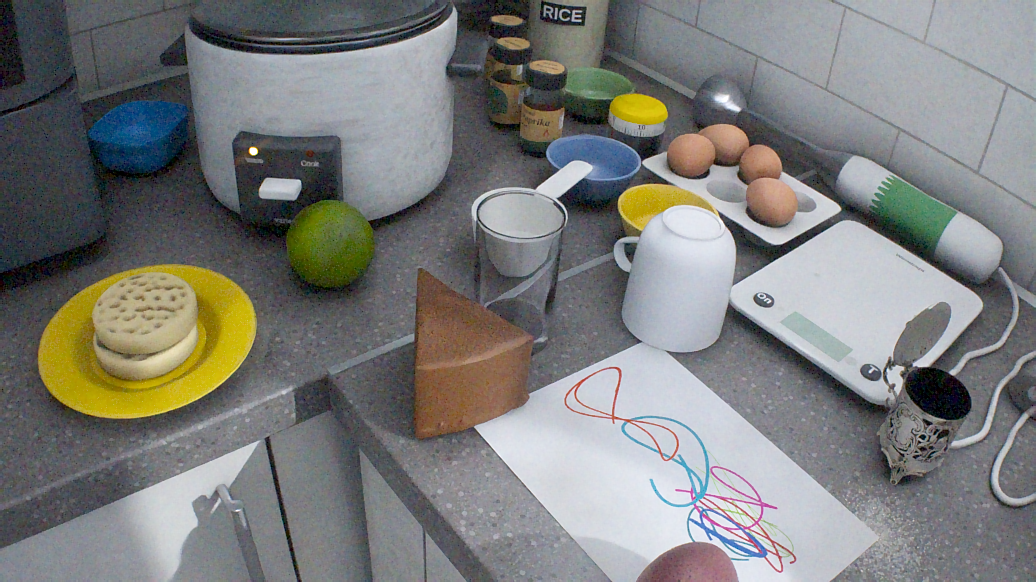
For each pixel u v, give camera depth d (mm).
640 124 837
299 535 710
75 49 899
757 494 529
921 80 759
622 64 1096
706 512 516
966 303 687
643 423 576
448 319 546
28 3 524
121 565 591
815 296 678
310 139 655
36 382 560
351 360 607
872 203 793
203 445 556
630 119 838
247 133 659
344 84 638
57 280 657
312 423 644
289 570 728
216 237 721
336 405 602
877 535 503
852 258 729
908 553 491
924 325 531
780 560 486
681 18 997
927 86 755
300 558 729
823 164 837
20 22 525
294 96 635
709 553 427
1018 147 692
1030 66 652
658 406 590
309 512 701
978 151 732
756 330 666
